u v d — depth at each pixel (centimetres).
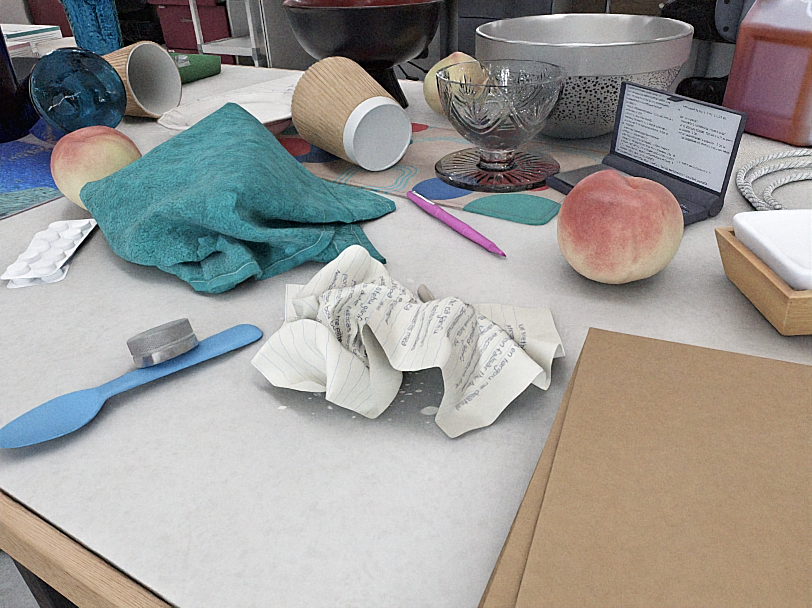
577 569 21.9
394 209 57.2
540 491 25.3
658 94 56.0
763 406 28.7
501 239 51.5
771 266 38.2
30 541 27.7
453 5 326.5
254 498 29.0
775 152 66.8
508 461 30.4
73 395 35.0
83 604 27.6
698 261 46.9
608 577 21.6
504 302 43.0
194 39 362.2
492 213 55.4
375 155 64.5
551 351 34.5
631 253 40.4
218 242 46.3
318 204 52.4
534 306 42.4
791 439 26.8
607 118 67.5
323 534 27.2
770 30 67.0
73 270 49.7
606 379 30.8
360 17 75.0
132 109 87.2
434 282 45.8
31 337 41.6
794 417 28.0
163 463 31.2
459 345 32.6
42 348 40.4
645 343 33.2
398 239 52.2
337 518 27.9
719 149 52.0
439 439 31.9
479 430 32.3
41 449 32.4
